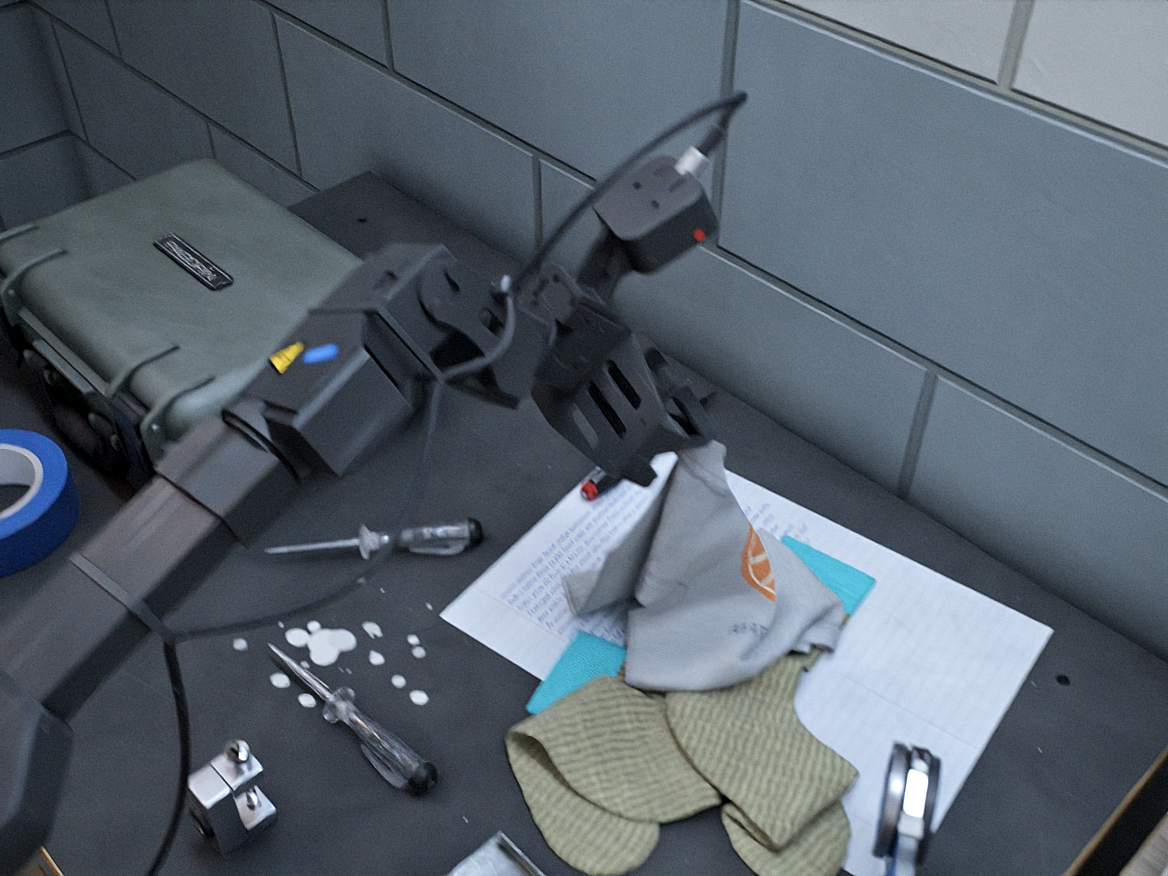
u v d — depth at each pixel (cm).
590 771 73.5
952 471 88.6
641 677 77.6
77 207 99.8
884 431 91.7
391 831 71.9
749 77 84.9
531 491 92.6
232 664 80.7
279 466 51.7
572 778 73.1
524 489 92.7
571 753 73.7
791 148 85.1
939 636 82.6
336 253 95.2
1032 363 78.9
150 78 158.9
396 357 54.7
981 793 74.0
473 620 83.4
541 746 75.7
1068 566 84.9
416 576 86.3
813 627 81.5
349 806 73.1
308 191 141.6
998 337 79.9
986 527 88.7
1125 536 80.1
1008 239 75.8
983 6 69.7
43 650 48.5
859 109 79.4
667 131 54.4
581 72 97.3
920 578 86.4
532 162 107.7
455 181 118.1
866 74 77.7
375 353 54.0
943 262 80.3
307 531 89.5
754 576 78.6
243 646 81.8
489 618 83.5
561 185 106.2
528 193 110.3
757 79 84.4
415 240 117.4
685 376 102.6
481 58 105.9
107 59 166.3
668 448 59.4
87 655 48.2
